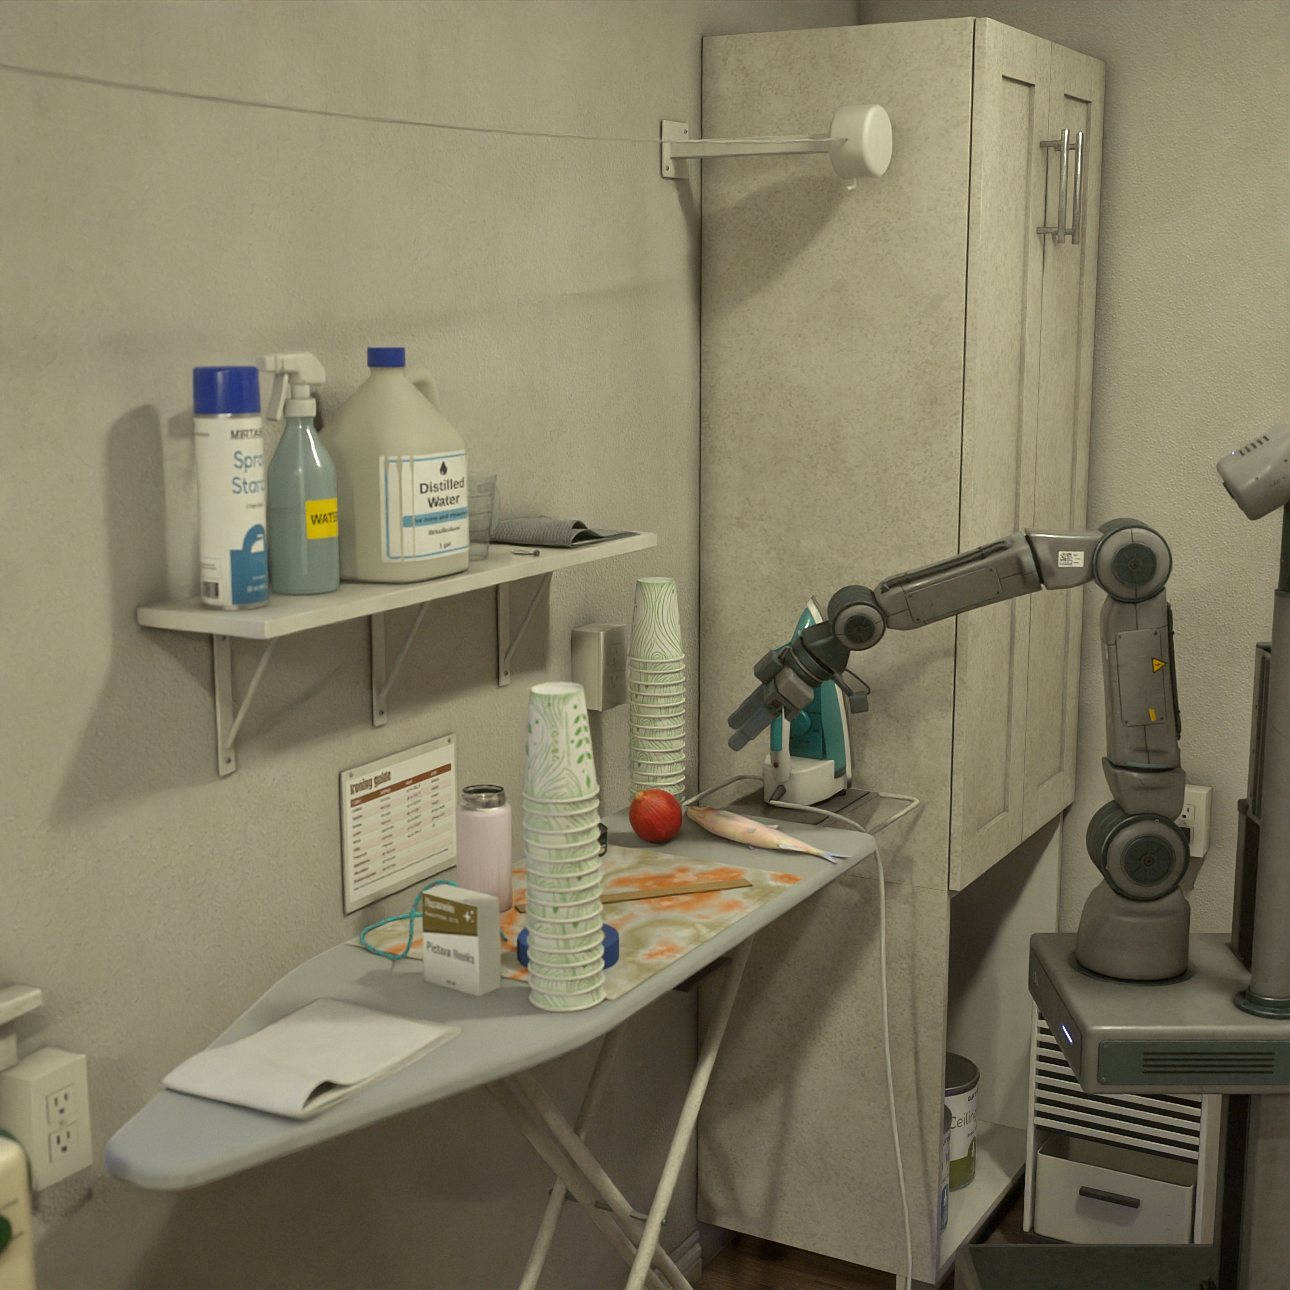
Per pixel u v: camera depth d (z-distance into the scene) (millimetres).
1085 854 3342
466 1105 2505
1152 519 3187
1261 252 3030
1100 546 2344
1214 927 3248
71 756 1829
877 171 2600
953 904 3454
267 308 2018
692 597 2942
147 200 1851
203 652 1979
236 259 1969
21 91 1703
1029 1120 3180
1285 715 2238
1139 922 2393
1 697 1746
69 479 1795
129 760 1899
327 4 2059
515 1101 2164
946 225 2663
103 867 1880
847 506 2809
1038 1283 2664
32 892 1801
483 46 2321
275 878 2116
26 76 1706
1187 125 3054
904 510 2765
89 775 1852
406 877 2328
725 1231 3265
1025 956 3400
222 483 1842
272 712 2086
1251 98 2999
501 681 2475
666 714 2584
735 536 2910
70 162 1761
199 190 1912
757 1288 3132
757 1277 3167
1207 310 3086
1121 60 3089
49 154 1738
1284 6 2953
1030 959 2587
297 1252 2213
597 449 2648
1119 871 2396
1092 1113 3137
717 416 2892
